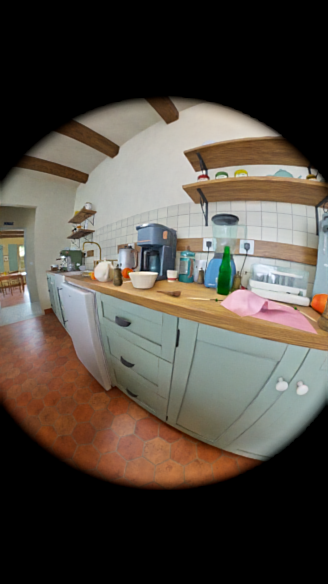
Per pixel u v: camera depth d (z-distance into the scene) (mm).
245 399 280
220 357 315
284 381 190
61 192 1665
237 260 708
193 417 419
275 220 518
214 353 324
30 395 518
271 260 588
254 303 298
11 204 988
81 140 709
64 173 1211
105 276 632
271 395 225
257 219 580
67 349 1191
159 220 962
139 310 449
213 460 327
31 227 2088
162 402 500
